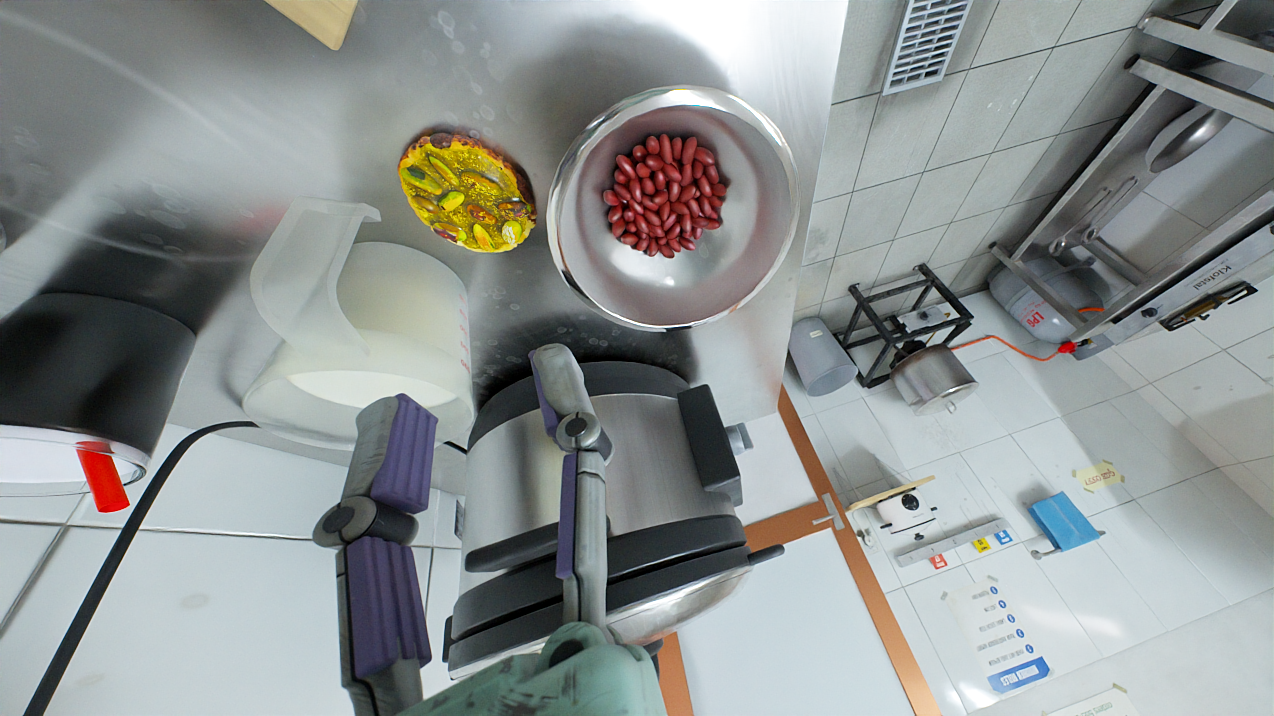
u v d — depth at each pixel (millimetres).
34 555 216
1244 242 1051
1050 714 1242
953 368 1525
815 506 1497
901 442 1770
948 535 1544
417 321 196
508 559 236
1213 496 1529
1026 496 1595
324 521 77
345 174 186
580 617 69
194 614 270
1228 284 1158
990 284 2049
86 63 134
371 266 203
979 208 1535
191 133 157
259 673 294
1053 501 1514
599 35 170
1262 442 1436
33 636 209
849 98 977
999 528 1509
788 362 2072
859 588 1335
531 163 207
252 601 303
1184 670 1269
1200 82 1016
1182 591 1376
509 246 235
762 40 191
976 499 1607
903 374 1642
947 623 1391
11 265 176
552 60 173
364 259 205
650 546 271
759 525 1479
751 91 210
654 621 255
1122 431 1701
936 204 1433
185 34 136
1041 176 1483
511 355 336
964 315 1576
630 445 317
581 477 83
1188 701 1229
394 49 155
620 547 263
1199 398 1576
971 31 928
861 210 1338
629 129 192
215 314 224
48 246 174
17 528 214
